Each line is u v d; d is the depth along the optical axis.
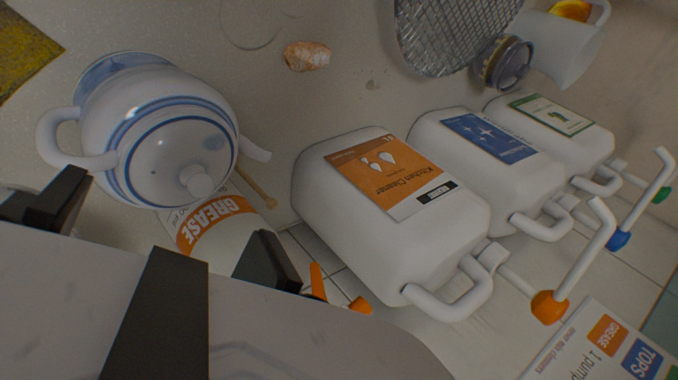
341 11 0.423
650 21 0.776
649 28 0.780
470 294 0.433
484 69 0.624
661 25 0.765
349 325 0.070
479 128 0.655
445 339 0.503
